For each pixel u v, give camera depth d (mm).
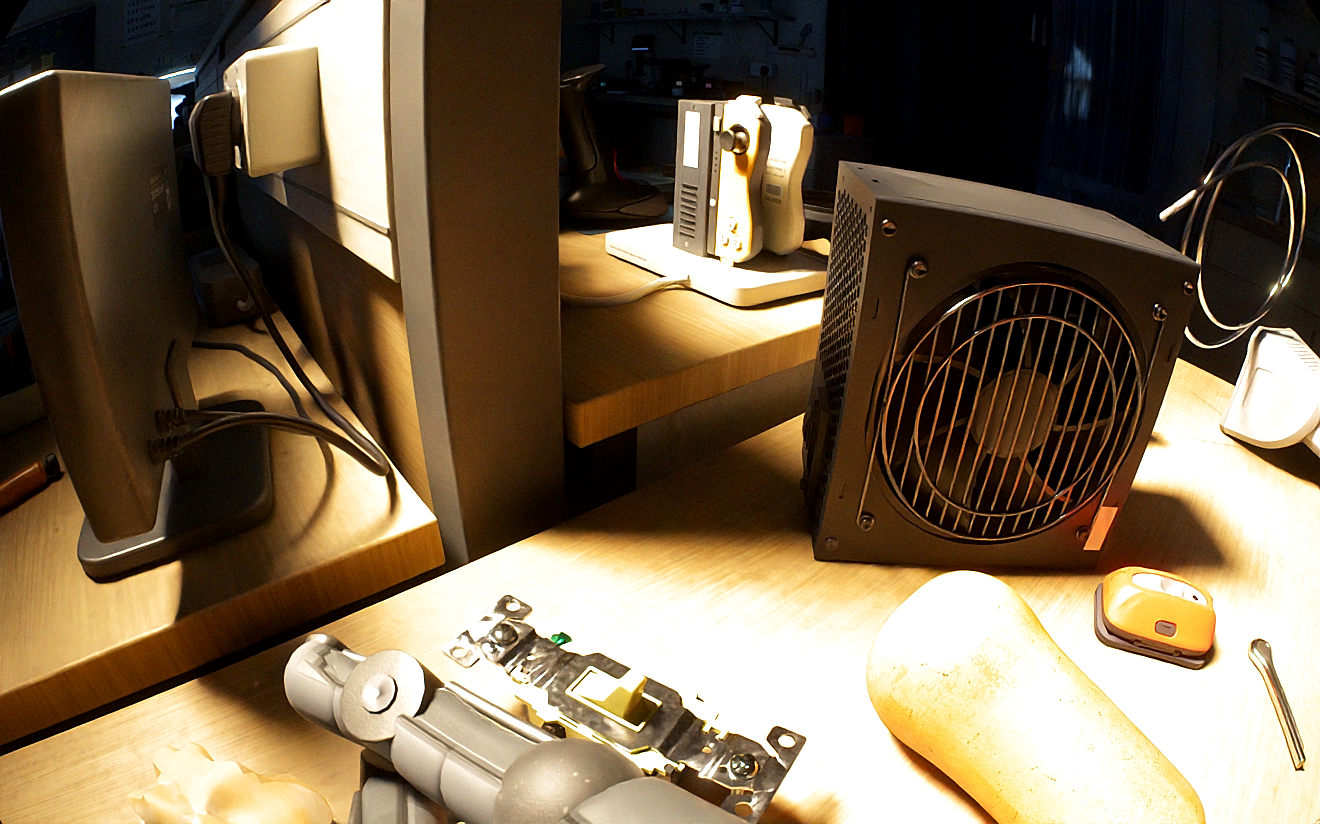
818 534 278
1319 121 1250
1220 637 227
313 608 252
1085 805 132
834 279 286
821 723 210
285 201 425
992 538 263
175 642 209
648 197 585
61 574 215
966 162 2407
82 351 147
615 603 257
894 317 226
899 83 2512
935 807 178
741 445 360
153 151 239
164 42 2236
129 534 179
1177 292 204
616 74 3957
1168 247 216
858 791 185
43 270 129
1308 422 314
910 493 277
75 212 134
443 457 283
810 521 303
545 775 64
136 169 208
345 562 255
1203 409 436
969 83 2246
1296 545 279
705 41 3332
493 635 200
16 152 108
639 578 270
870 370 236
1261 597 245
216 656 225
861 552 277
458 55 201
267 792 142
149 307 226
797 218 444
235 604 225
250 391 373
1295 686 191
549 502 320
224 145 289
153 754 165
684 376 347
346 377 440
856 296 234
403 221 244
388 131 233
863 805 181
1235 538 289
